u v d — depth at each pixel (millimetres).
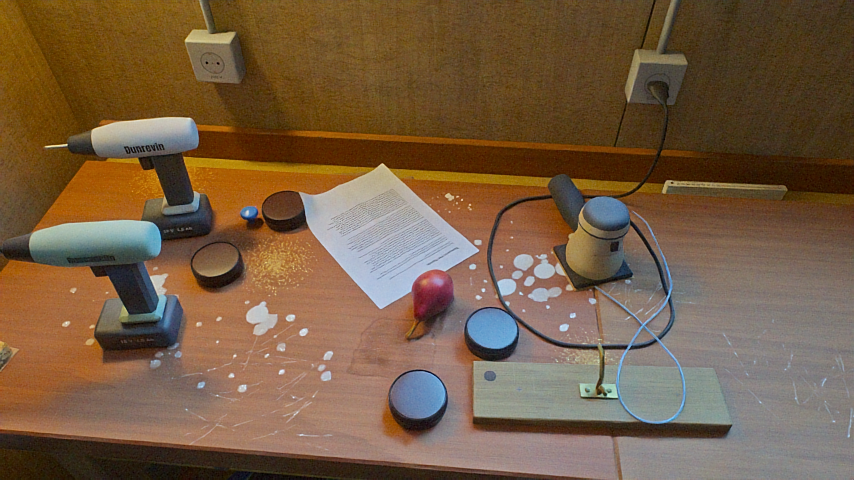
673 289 995
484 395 837
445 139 1226
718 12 1004
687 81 1099
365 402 851
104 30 1124
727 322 950
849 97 1095
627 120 1169
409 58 1113
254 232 1083
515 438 815
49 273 1015
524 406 826
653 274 1018
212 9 1075
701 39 1040
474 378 856
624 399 834
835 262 1038
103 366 891
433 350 912
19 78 1115
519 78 1123
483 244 1065
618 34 1046
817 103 1109
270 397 856
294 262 1034
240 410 842
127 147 926
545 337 922
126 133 923
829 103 1107
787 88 1093
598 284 1000
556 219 1109
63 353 906
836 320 953
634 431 823
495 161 1241
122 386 868
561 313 961
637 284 1003
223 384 870
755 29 1019
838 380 878
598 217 927
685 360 901
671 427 817
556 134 1207
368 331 935
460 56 1101
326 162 1281
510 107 1170
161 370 886
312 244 1063
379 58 1118
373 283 1001
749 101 1118
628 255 1048
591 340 925
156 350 910
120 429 822
